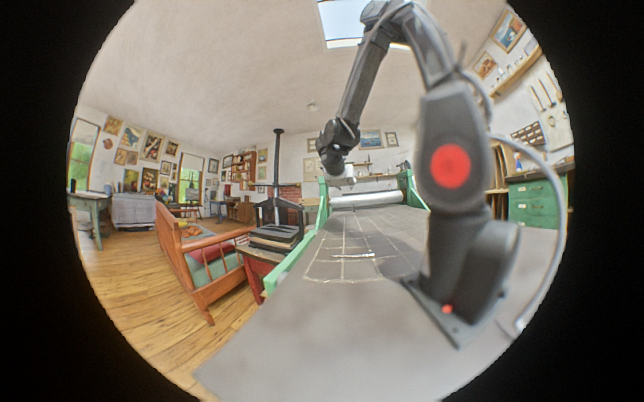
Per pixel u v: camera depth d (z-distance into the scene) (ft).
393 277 0.292
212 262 1.574
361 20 0.266
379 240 0.677
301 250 0.800
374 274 0.344
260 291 1.764
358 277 0.347
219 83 3.487
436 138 0.173
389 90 5.112
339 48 2.977
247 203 9.529
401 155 8.531
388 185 8.339
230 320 0.843
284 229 2.453
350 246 0.665
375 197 2.044
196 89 3.058
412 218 0.979
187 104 3.583
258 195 10.739
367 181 8.882
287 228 2.491
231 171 11.136
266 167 10.974
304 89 5.449
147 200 2.388
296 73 4.275
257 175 11.094
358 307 0.195
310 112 7.667
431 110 0.170
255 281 1.770
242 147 12.024
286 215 8.580
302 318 0.167
